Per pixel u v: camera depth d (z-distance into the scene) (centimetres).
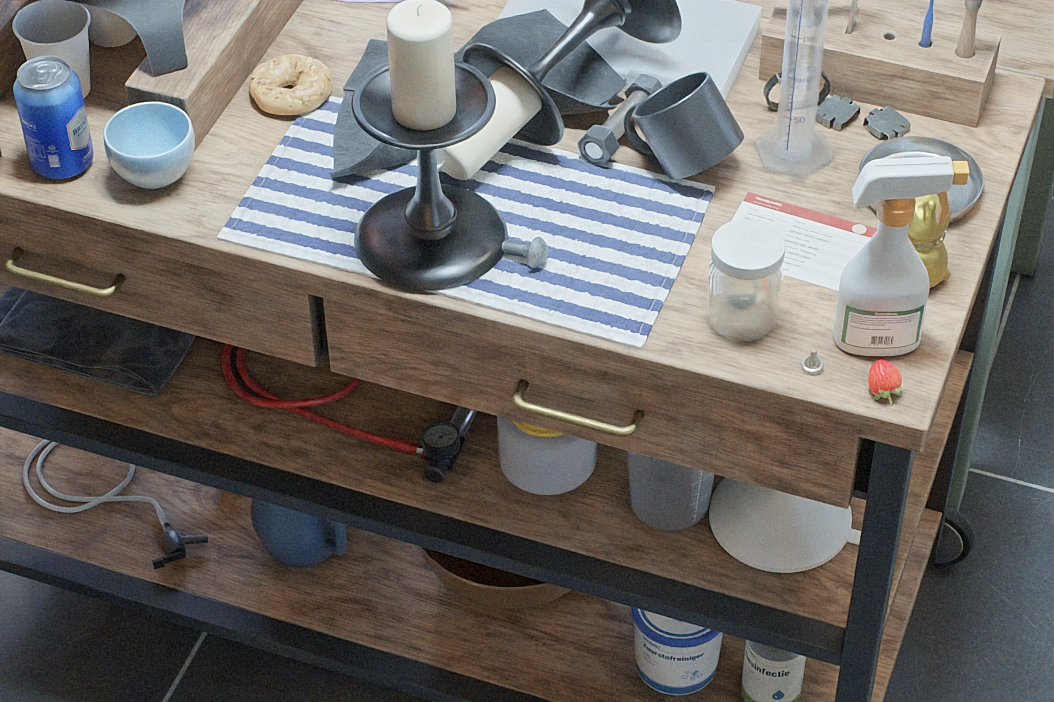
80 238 233.7
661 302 218.4
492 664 273.4
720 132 225.2
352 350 230.8
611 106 233.9
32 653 296.0
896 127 234.8
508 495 252.9
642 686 271.0
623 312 217.5
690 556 246.7
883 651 274.2
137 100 232.0
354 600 280.3
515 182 230.4
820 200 228.8
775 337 215.6
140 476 294.7
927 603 300.3
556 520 250.3
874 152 231.2
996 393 326.4
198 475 256.4
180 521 289.3
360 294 222.2
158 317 238.4
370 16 250.3
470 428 259.9
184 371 266.6
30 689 292.0
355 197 229.1
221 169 232.9
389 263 220.5
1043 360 330.9
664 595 243.0
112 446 258.6
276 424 260.6
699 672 266.9
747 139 235.4
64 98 224.3
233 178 232.0
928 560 299.0
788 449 217.8
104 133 227.0
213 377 265.8
